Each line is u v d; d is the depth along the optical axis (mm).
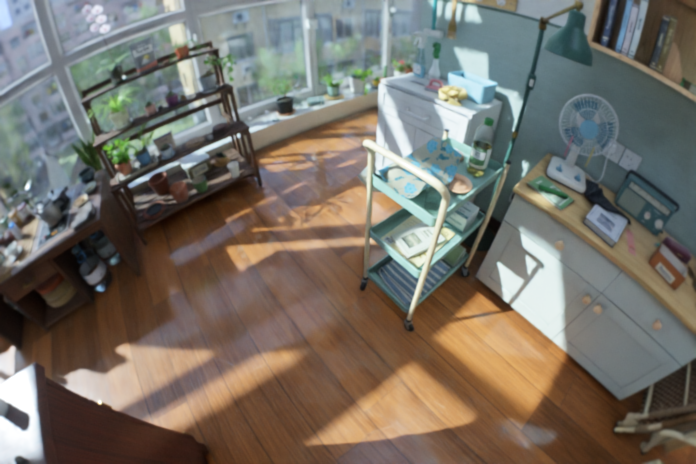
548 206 850
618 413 754
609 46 658
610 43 648
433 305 1294
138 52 1242
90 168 1351
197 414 934
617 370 756
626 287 665
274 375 1079
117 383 976
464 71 1250
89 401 407
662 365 559
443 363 1088
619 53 558
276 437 894
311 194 1904
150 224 1568
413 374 1066
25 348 987
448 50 1299
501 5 928
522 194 911
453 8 1093
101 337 1135
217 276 1443
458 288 1351
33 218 1133
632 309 657
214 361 1110
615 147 813
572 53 479
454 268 1255
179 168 1984
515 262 1083
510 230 1037
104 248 1377
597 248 722
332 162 2174
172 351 1128
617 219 754
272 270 1470
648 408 596
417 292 1000
